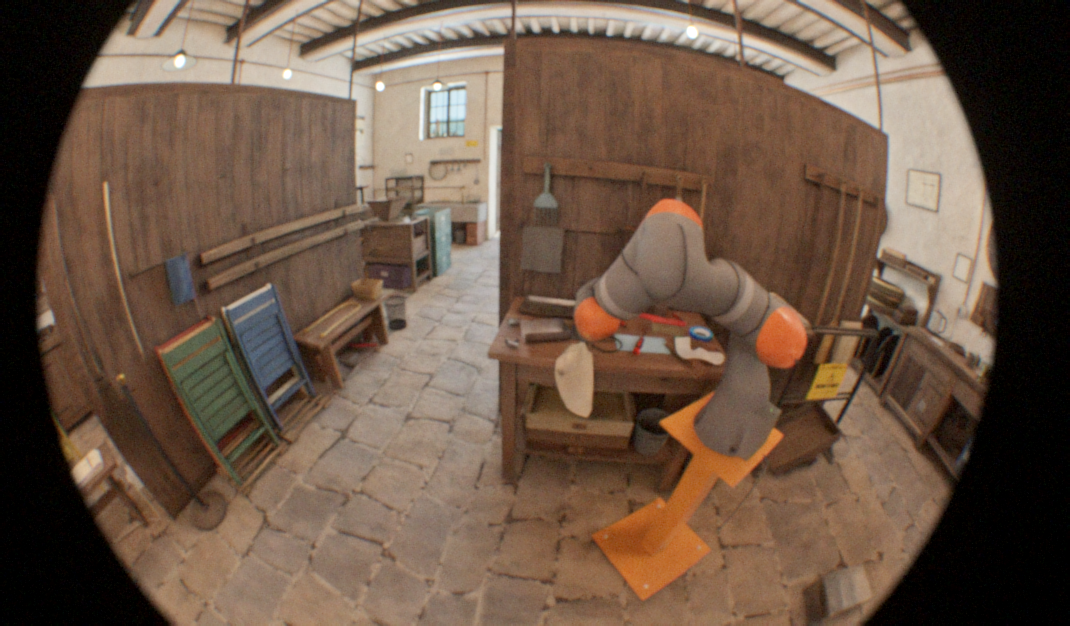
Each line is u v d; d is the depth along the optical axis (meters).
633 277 0.695
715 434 0.762
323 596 0.759
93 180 0.413
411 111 6.127
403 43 4.543
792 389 1.647
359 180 6.325
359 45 3.862
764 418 0.665
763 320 0.591
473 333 3.124
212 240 1.250
